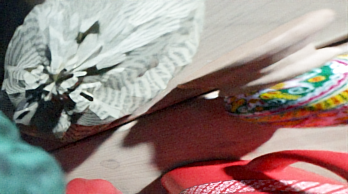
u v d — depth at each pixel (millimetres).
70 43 74
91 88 81
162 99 108
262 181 80
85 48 72
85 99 85
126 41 64
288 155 70
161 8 58
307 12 64
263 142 93
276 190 72
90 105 87
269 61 60
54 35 75
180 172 120
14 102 123
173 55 69
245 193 78
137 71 69
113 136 144
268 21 70
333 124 61
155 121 118
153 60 65
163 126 117
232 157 106
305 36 52
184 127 110
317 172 89
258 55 58
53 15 74
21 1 119
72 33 72
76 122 102
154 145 129
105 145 155
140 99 79
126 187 172
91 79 78
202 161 117
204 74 72
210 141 107
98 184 154
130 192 173
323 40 66
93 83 80
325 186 68
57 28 75
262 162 83
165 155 129
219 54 83
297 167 92
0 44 152
